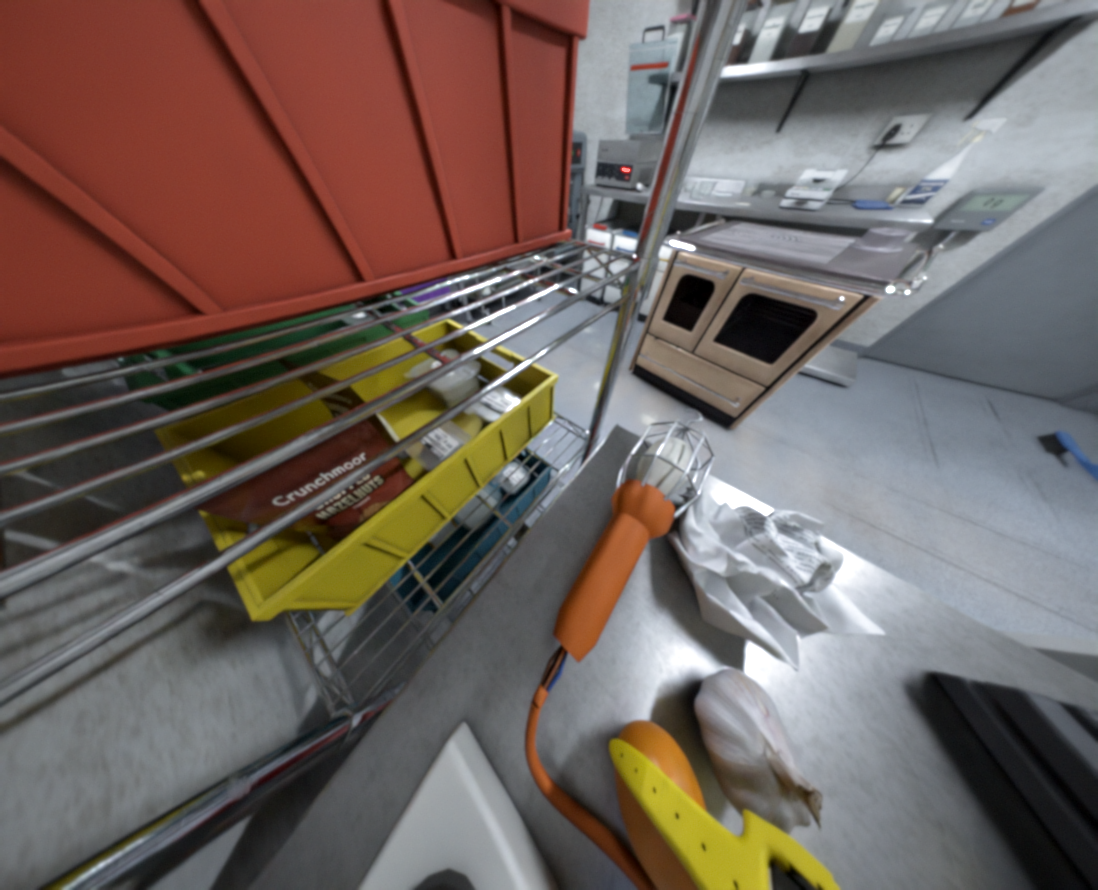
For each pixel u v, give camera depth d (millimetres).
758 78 1680
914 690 203
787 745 151
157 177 92
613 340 303
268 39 95
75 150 84
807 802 126
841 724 189
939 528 1228
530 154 180
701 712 167
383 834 154
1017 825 174
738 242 1200
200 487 74
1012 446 1578
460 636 204
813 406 1744
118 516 285
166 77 87
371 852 151
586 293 182
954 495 1346
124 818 164
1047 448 1566
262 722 235
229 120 96
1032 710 176
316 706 279
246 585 207
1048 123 1395
